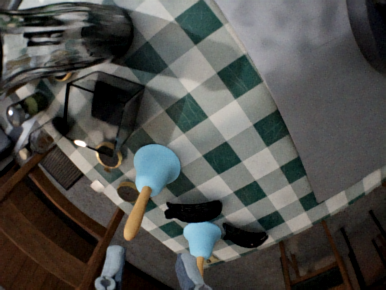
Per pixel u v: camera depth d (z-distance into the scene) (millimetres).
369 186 340
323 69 246
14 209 456
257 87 278
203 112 301
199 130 315
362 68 235
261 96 283
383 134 277
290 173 337
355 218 1402
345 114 271
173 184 365
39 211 1377
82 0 233
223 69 271
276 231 408
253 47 245
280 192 357
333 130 285
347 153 300
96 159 356
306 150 304
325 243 1559
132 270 1856
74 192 1474
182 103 297
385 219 1412
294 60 246
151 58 271
